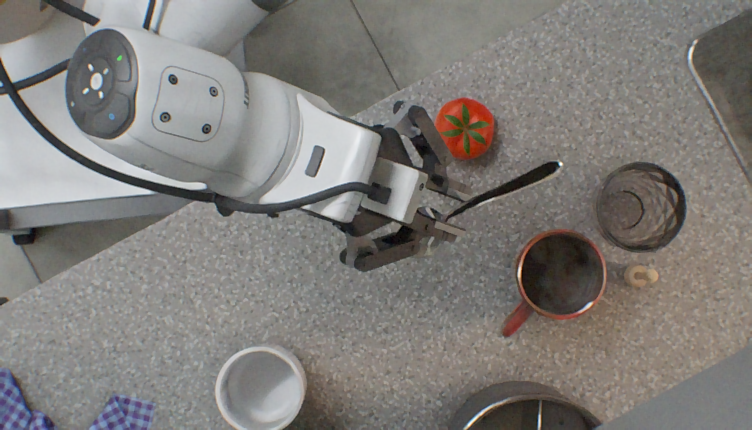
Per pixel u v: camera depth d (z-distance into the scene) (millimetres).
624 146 1614
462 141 1573
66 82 1086
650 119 1615
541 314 1517
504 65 1616
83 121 1069
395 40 2528
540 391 1497
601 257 1517
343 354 1611
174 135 1066
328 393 1610
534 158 1614
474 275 1612
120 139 1060
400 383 1610
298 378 1523
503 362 1610
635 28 1616
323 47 2528
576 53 1616
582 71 1616
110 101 1053
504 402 1417
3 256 2523
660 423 956
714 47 1613
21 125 1668
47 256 2523
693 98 1615
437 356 1611
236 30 1126
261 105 1113
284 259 1612
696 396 980
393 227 1613
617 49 1616
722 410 898
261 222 1613
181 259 1613
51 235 2523
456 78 1616
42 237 2523
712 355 1610
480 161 1614
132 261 1613
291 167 1129
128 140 1060
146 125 1054
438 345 1611
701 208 1613
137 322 1611
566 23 1616
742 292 1611
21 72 1669
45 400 1610
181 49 1078
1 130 1668
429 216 1285
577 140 1614
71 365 1611
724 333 1611
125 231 2523
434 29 2529
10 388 1593
